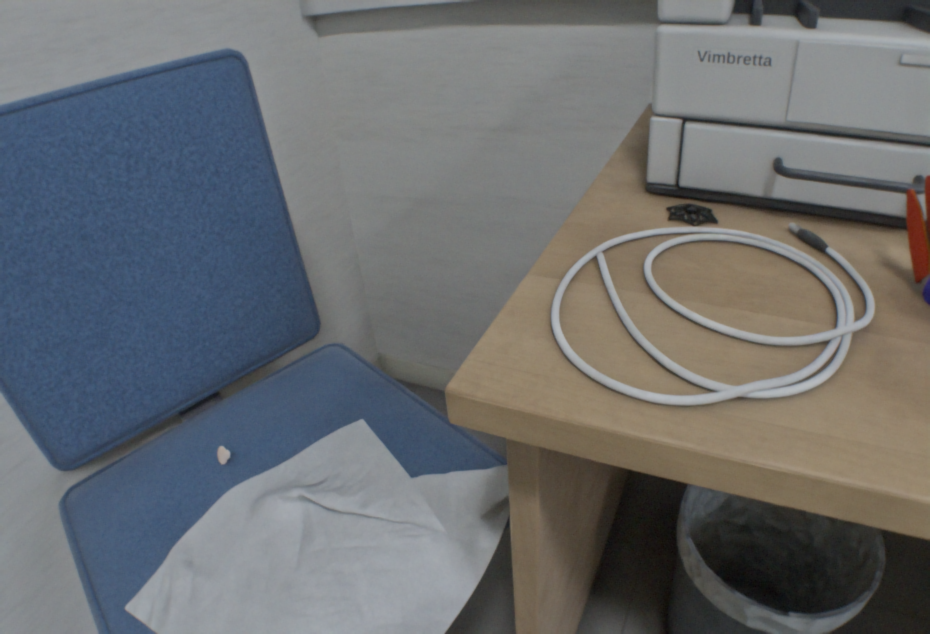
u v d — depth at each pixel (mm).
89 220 586
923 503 233
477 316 1296
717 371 321
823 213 475
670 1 437
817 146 443
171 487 634
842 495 251
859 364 314
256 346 790
